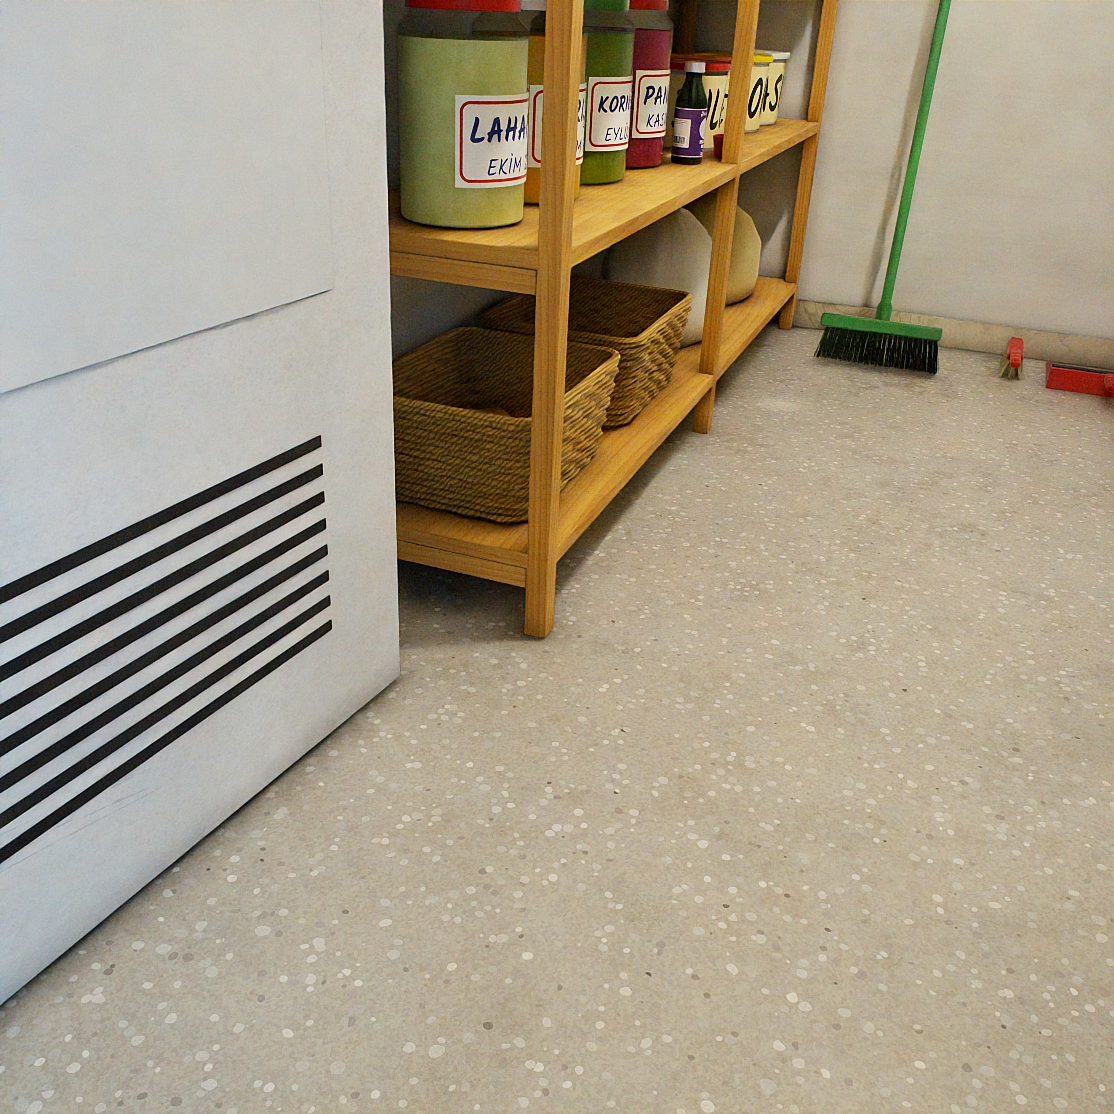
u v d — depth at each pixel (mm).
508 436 1405
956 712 1352
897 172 2670
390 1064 882
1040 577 1681
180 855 1064
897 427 2246
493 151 1289
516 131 1302
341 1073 873
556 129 1178
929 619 1553
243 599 1050
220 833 1110
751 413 2285
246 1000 931
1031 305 2682
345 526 1173
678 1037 916
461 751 1244
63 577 853
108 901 989
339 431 1122
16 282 751
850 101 2643
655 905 1047
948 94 2562
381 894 1045
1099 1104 876
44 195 753
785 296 2696
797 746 1277
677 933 1017
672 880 1077
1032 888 1087
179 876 1055
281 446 1046
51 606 848
